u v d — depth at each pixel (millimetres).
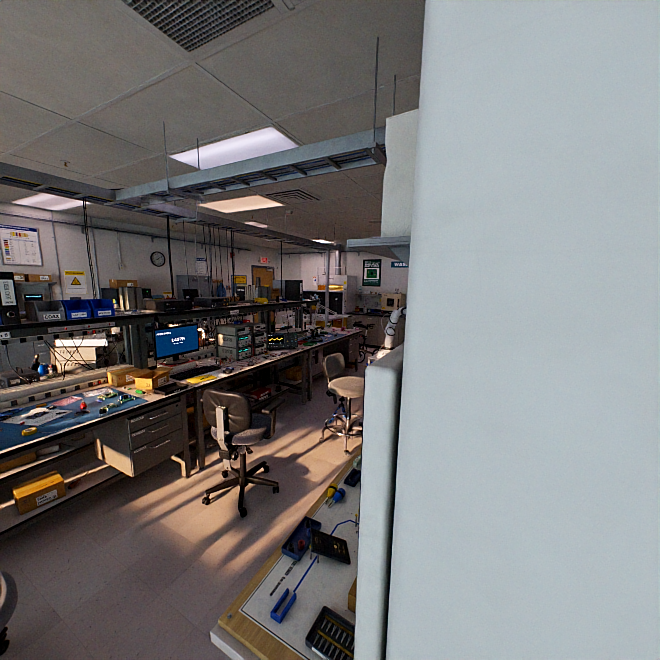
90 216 5173
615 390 59
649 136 52
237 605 798
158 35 1301
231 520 2131
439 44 65
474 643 79
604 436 60
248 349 3438
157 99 1773
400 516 86
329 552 912
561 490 65
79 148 2468
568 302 60
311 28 1258
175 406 2387
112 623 1487
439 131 67
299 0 1134
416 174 73
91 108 1883
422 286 74
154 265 6250
